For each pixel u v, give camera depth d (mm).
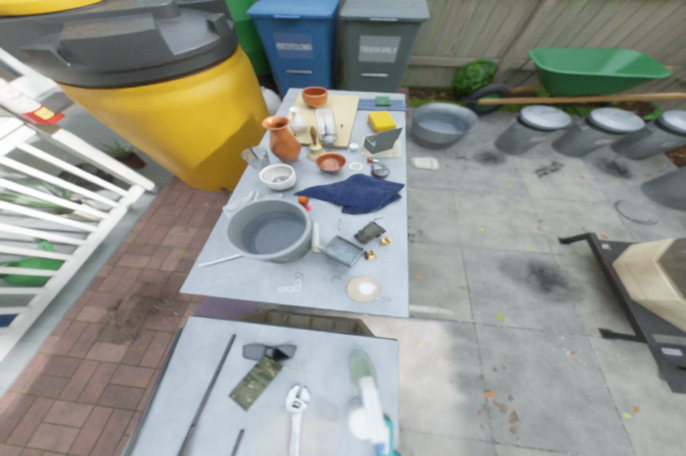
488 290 1332
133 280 1378
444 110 2065
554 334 1200
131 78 861
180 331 589
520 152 1955
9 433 993
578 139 1824
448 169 1900
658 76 1583
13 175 1889
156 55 822
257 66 2175
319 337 585
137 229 1582
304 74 1965
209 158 1363
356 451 467
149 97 951
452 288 1340
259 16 1541
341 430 485
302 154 848
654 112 2167
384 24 1527
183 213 1657
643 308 1100
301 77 1998
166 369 548
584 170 1883
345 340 581
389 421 479
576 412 1023
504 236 1535
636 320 1075
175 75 911
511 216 1627
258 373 467
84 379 1102
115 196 1755
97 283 1368
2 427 1005
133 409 1037
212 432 485
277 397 517
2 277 1230
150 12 836
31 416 1026
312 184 762
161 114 1021
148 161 1977
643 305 1103
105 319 1253
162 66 863
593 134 1730
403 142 884
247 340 583
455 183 1809
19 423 1012
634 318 1083
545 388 1072
